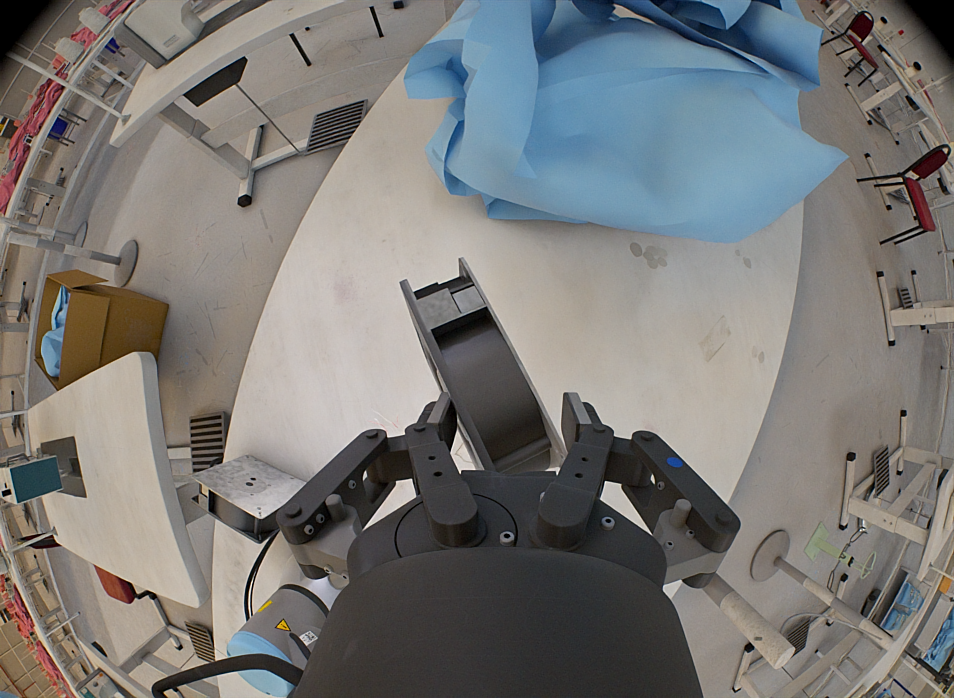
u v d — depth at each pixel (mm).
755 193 231
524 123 205
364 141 369
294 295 396
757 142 200
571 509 75
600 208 265
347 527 91
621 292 383
